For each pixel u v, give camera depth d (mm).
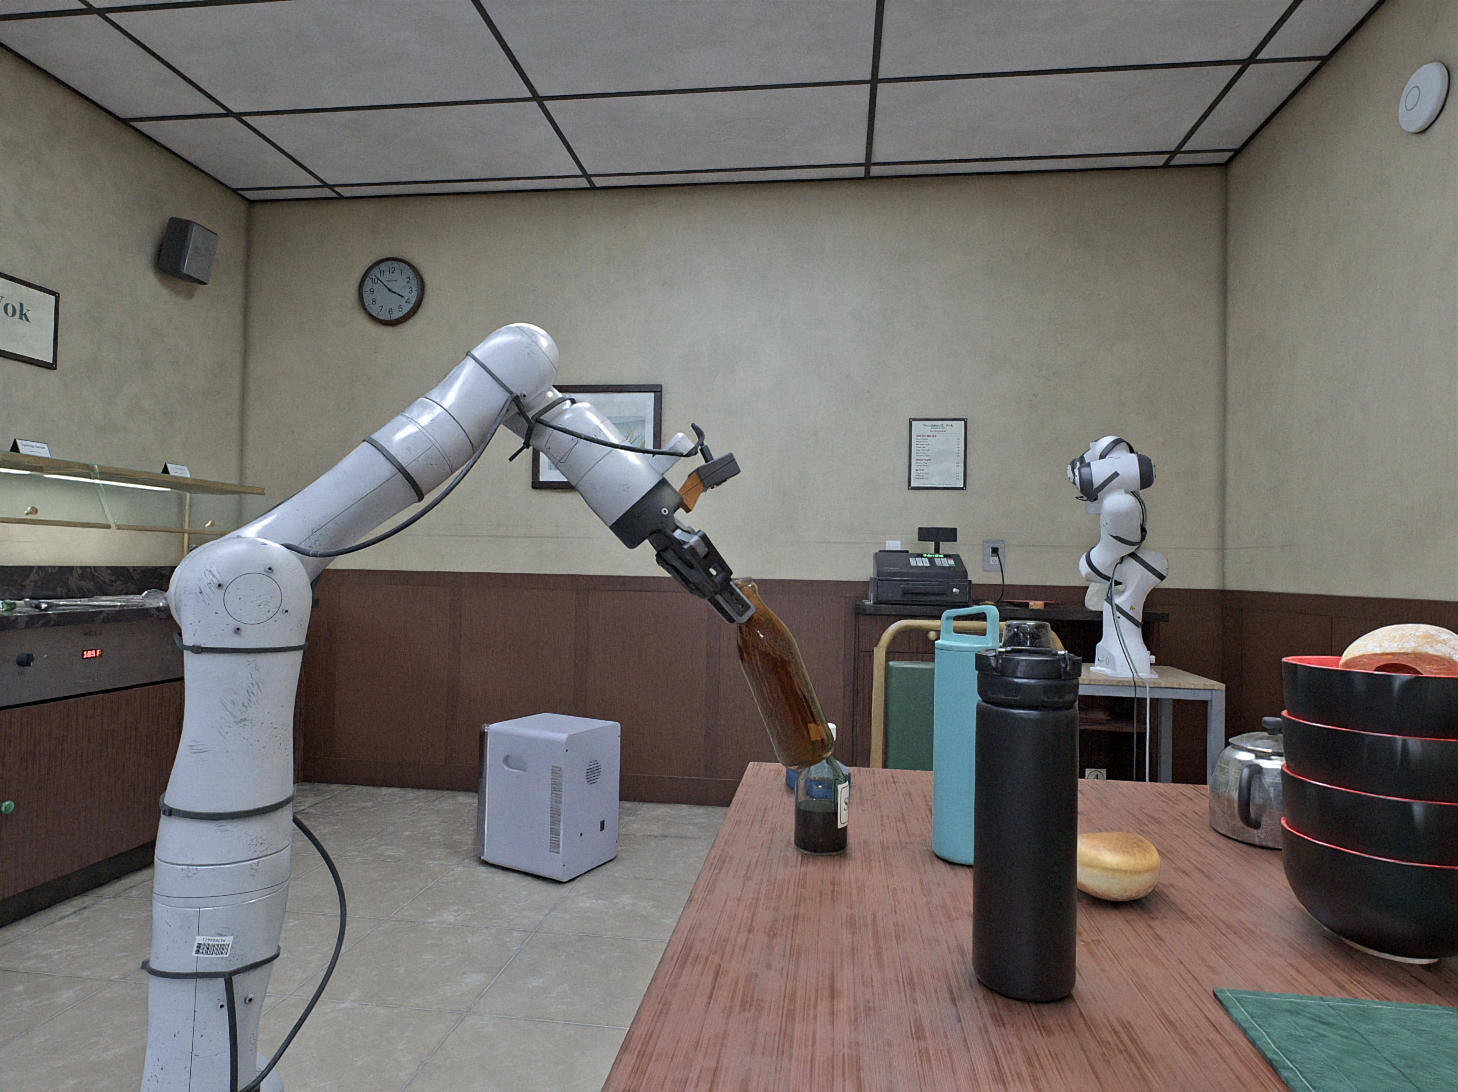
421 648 3881
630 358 3792
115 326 3317
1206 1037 558
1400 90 2403
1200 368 3479
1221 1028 570
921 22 2623
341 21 2678
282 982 2075
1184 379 3486
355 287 3972
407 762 3875
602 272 3818
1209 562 3457
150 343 3487
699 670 3712
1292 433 2941
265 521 707
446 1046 1816
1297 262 2930
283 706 647
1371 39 2540
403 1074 1714
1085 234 3551
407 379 3928
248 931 629
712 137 3351
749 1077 504
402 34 2738
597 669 3772
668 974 629
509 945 2303
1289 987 629
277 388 4012
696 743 3707
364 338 3960
